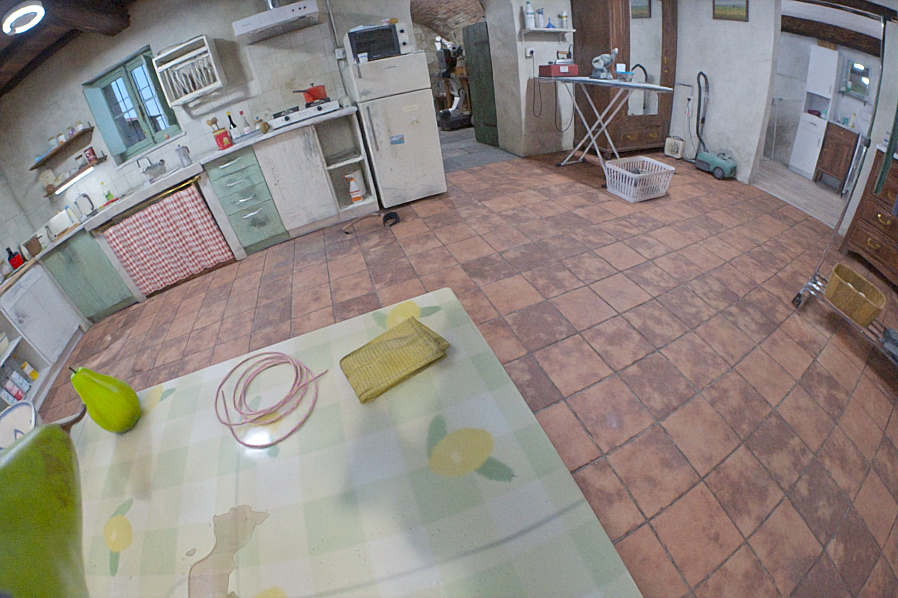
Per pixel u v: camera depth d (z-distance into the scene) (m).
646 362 1.091
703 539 0.589
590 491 0.807
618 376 1.083
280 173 2.157
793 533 0.463
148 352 1.743
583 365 1.154
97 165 1.955
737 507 0.609
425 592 0.166
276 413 0.299
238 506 0.227
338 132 2.562
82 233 1.805
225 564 0.188
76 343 2.097
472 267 1.769
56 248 1.756
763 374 0.883
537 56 2.535
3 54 0.718
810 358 0.836
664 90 1.530
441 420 0.266
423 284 1.733
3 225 1.538
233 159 1.979
